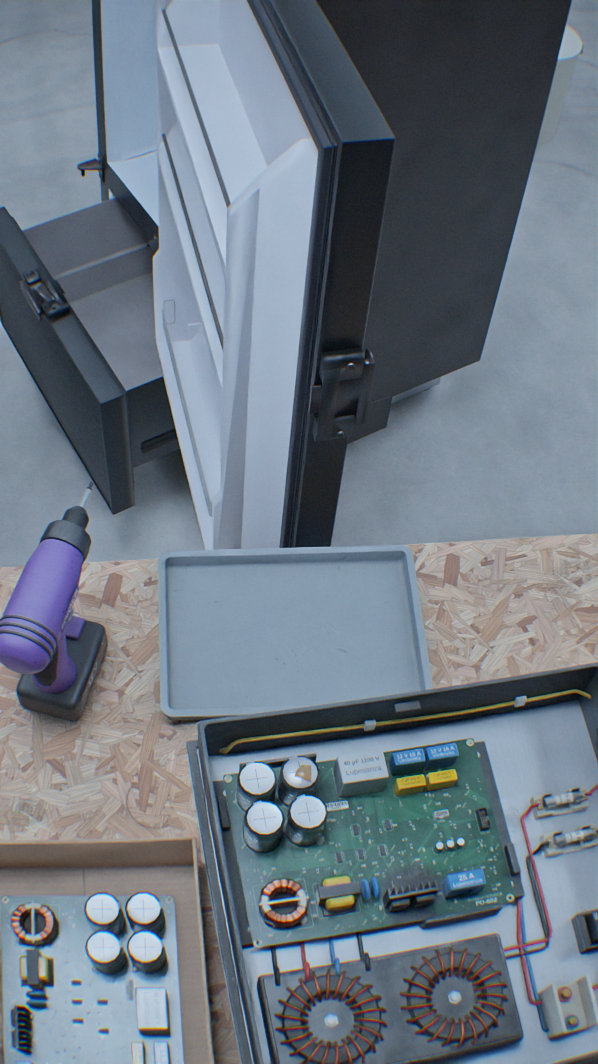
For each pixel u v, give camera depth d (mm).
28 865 1024
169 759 1115
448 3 1448
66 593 1003
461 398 2478
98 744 1118
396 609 1228
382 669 1186
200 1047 946
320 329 1042
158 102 1334
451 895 949
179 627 1197
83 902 1015
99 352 1850
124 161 2054
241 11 1112
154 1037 944
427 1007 867
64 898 1016
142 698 1151
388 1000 877
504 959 904
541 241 2816
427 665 1168
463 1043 857
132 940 951
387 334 2043
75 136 2953
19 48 3234
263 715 982
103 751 1114
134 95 1943
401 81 1536
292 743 1048
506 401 2484
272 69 1025
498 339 2593
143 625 1200
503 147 1782
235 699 1155
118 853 1005
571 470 2386
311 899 950
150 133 2041
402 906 933
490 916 964
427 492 2325
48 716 1131
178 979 983
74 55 3212
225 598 1222
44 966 951
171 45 1261
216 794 1003
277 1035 854
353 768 985
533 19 1558
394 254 1864
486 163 1794
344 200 911
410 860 976
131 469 1947
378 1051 850
